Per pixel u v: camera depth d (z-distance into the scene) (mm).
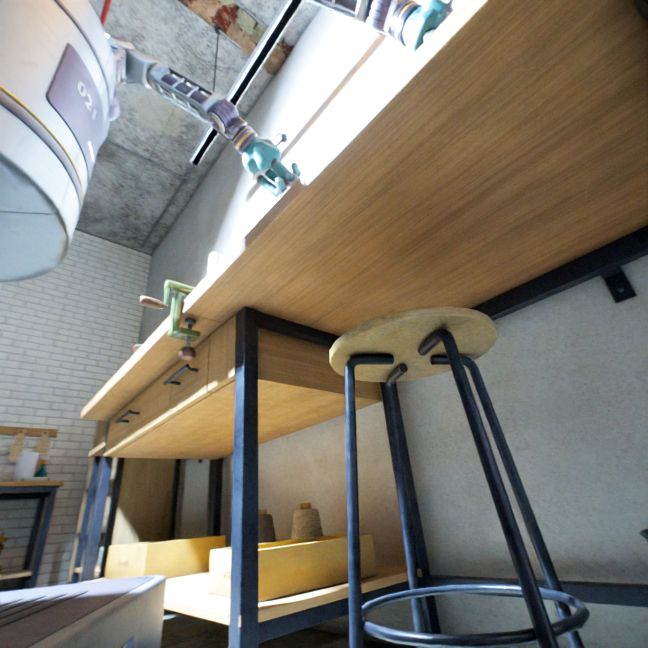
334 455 1425
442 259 836
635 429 780
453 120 536
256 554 714
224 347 966
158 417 1220
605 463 804
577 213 737
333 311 1005
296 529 1176
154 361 1197
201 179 3754
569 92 514
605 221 766
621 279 858
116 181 3690
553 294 920
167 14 2535
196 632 1393
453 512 1027
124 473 2279
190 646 1232
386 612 1105
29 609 349
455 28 440
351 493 542
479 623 912
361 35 2049
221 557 890
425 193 656
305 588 810
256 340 921
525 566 404
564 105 530
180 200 3970
